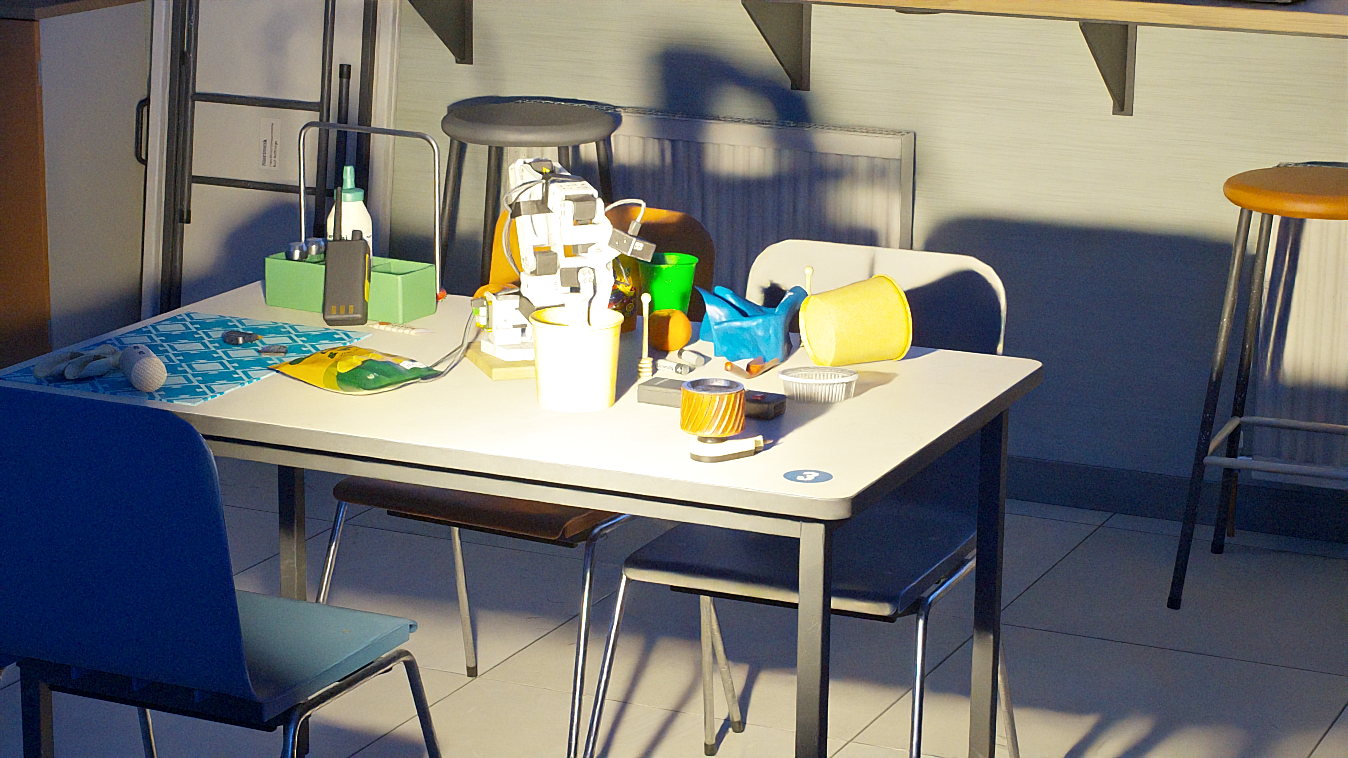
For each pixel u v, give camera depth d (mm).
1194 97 5679
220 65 6507
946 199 5936
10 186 6412
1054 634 5185
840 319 3871
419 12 6132
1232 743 4677
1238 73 5633
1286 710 4826
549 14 6224
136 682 3614
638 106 6182
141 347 3774
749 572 4023
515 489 3536
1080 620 5260
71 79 6431
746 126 5977
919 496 4294
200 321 4129
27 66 6326
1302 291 5573
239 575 5454
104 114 6554
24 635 3605
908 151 5883
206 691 3591
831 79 5986
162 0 6525
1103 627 5224
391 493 4386
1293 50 5579
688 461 3463
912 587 3980
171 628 3491
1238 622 5260
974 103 5869
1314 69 5570
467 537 5704
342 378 3707
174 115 6541
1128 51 5707
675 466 3442
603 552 5619
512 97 6303
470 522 4311
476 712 4771
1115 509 5912
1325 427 5500
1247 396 5760
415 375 3744
